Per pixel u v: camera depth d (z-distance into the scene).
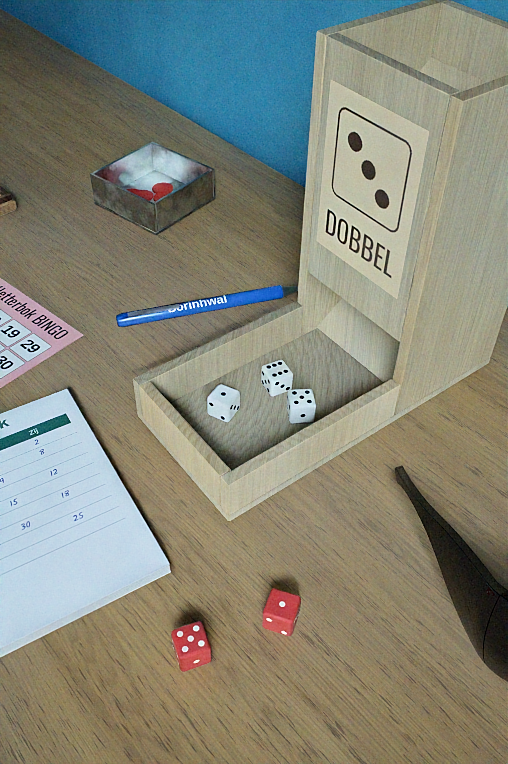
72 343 0.524
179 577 0.396
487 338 0.490
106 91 0.809
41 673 0.359
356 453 0.458
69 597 0.378
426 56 0.434
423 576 0.399
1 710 0.346
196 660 0.355
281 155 0.703
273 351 0.512
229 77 0.709
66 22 0.895
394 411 0.468
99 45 0.861
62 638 0.371
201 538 0.413
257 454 0.448
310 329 0.525
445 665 0.364
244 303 0.552
